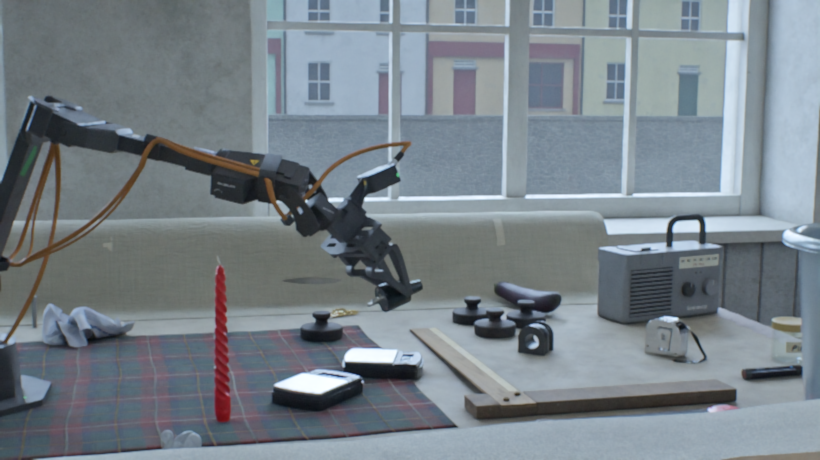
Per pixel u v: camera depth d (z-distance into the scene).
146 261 2.168
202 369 1.692
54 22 2.396
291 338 1.904
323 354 1.794
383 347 1.852
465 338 1.923
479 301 2.048
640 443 0.818
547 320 2.076
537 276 2.344
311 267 2.249
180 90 2.481
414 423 1.434
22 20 2.380
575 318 2.095
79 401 1.513
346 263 1.483
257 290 2.205
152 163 2.489
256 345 1.850
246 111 2.522
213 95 2.500
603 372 1.703
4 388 1.483
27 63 2.395
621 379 1.663
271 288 2.214
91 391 1.563
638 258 2.032
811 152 2.912
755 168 3.152
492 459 0.771
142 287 2.157
